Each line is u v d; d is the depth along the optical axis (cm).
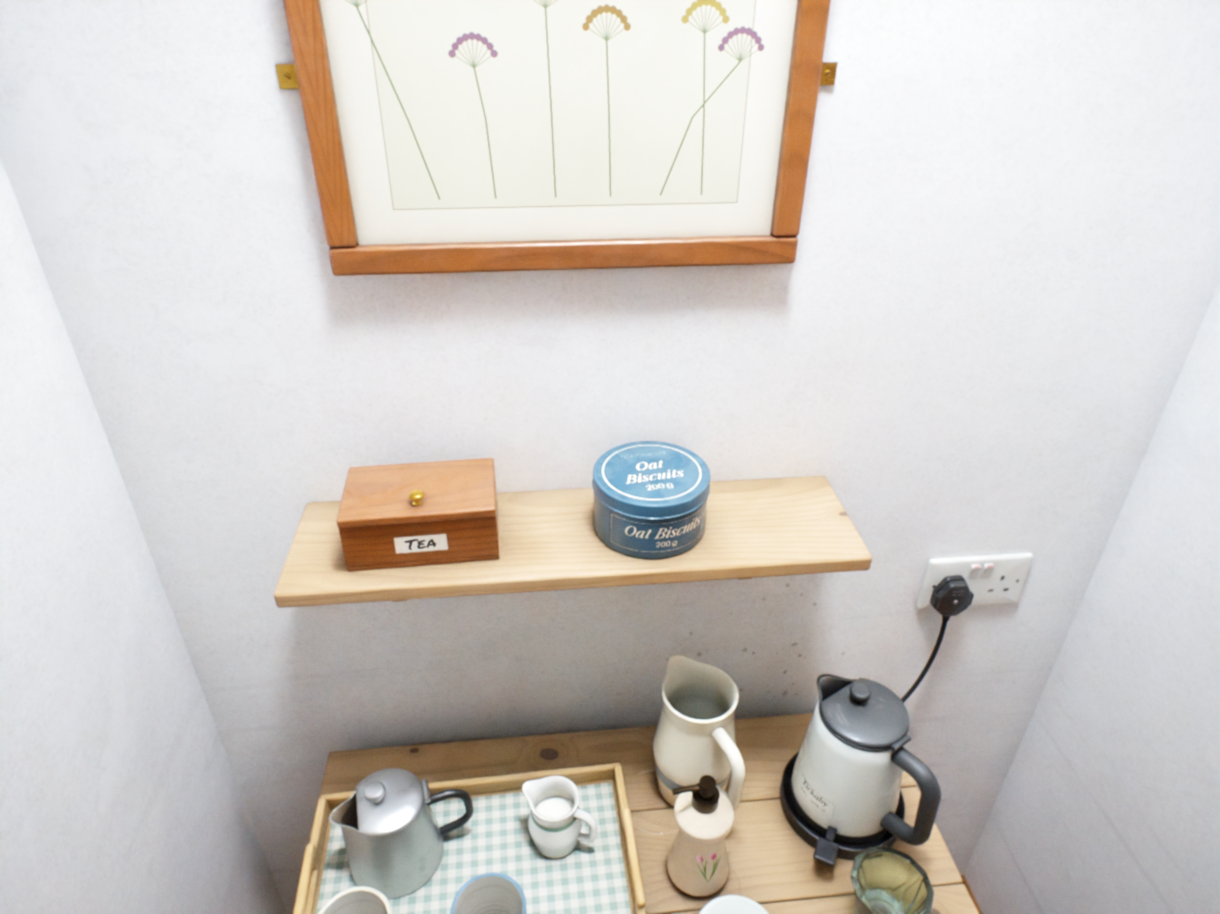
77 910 77.4
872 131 78.0
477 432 91.2
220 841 111.5
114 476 88.1
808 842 101.8
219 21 67.6
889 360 91.8
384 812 92.0
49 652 75.0
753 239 80.5
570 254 79.2
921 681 122.3
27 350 73.9
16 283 72.7
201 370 83.9
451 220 77.3
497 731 118.4
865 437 97.1
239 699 109.6
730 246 80.5
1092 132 80.2
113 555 87.1
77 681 79.3
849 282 86.2
